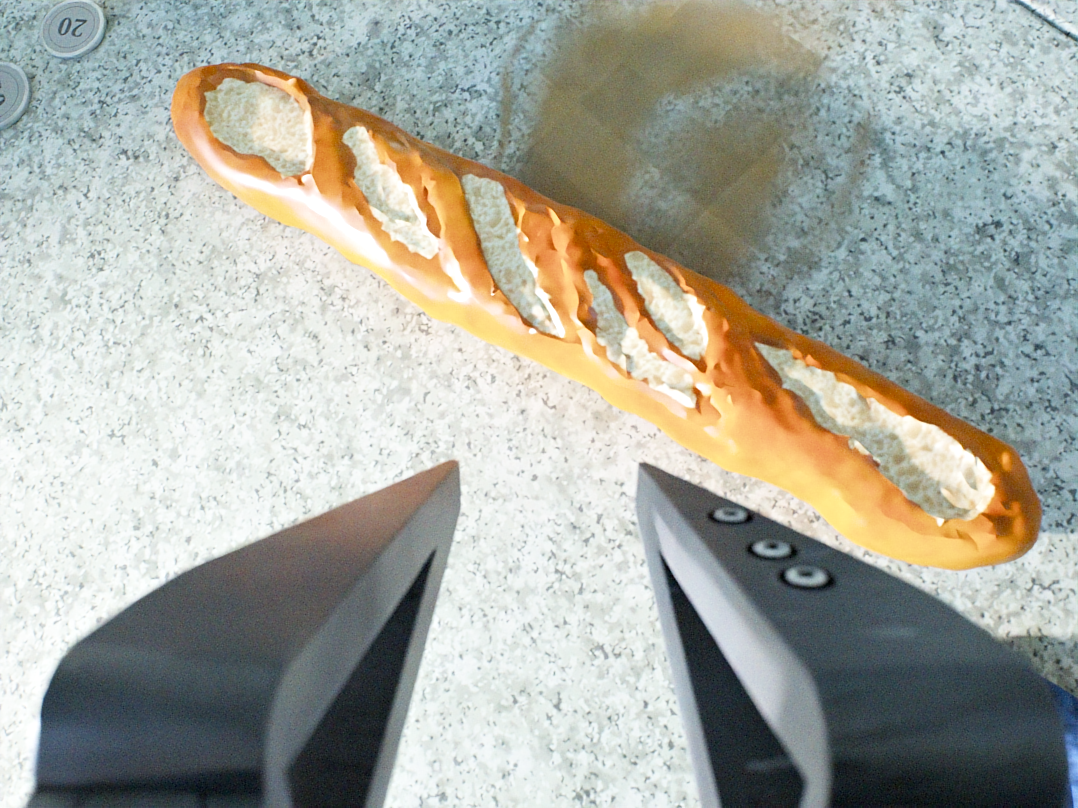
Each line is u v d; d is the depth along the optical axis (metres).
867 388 0.195
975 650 0.075
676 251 0.234
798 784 0.102
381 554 0.099
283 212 0.234
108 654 0.073
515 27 0.259
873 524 0.189
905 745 0.068
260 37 0.268
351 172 0.223
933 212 0.230
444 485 0.132
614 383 0.205
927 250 0.227
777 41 0.247
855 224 0.231
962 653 0.074
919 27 0.244
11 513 0.236
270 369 0.239
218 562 0.093
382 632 0.118
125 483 0.235
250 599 0.084
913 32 0.244
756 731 0.107
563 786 0.203
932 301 0.223
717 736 0.107
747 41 0.248
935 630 0.079
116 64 0.271
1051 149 0.230
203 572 0.090
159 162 0.260
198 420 0.237
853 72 0.243
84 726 0.069
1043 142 0.231
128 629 0.077
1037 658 0.199
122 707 0.070
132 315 0.248
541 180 0.245
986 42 0.240
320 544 0.100
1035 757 0.068
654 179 0.240
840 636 0.078
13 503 0.237
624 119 0.246
